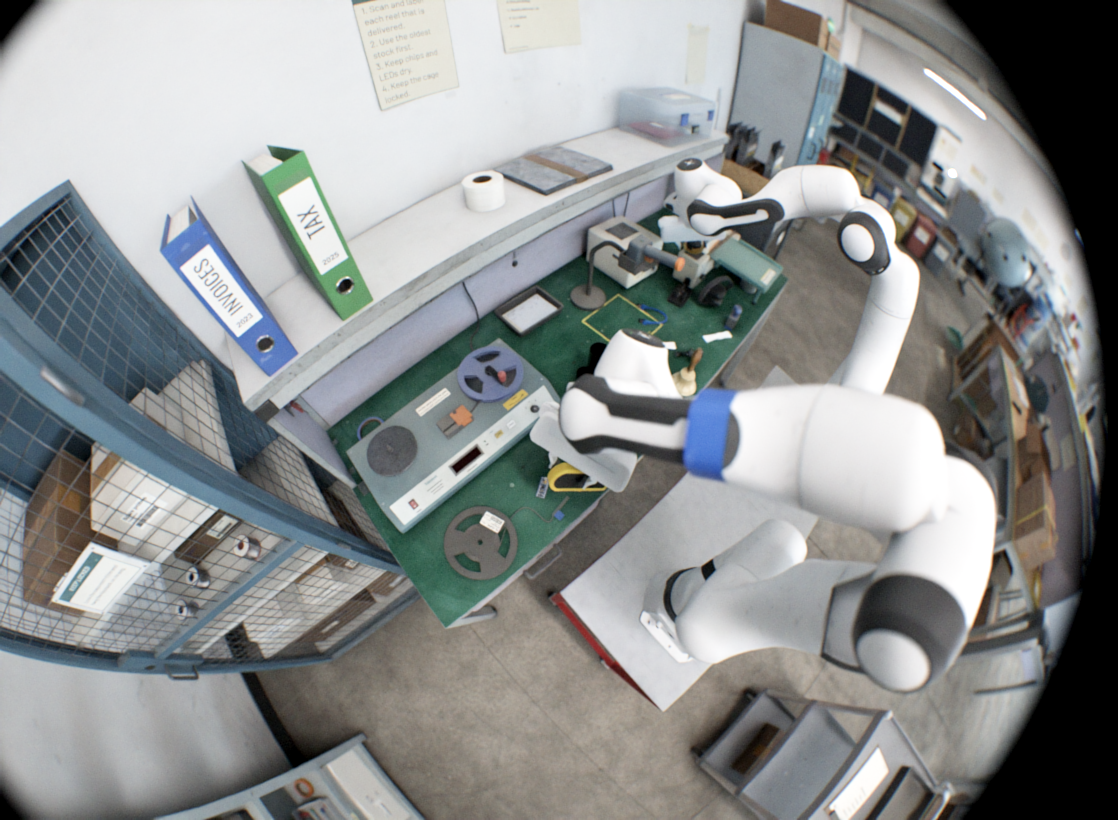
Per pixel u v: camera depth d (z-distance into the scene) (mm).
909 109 1193
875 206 348
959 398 1348
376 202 742
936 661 66
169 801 397
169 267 506
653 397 328
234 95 375
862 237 354
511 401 936
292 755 1095
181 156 387
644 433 332
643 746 1065
